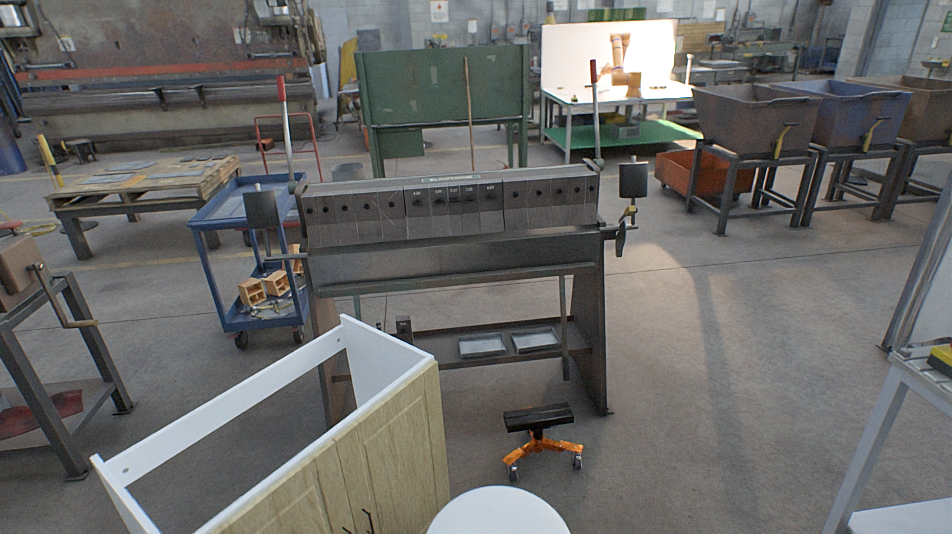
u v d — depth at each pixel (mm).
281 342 3062
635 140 6340
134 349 3057
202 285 3772
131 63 7493
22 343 3164
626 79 5866
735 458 2151
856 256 3775
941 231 1195
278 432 2392
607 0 12508
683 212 4708
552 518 1177
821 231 4203
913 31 8029
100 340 2399
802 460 2128
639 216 4662
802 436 2244
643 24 6795
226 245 4435
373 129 4461
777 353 2778
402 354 1634
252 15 7413
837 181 4741
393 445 1472
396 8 12008
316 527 1292
